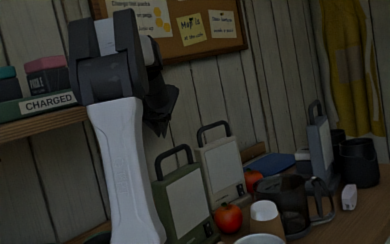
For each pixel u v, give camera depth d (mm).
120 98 489
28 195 718
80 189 795
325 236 690
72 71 469
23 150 715
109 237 648
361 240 653
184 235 680
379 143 1493
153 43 727
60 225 760
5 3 703
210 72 1104
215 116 1111
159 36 952
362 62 1415
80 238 772
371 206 769
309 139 848
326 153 874
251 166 1086
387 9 1354
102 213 830
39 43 746
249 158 1193
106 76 464
